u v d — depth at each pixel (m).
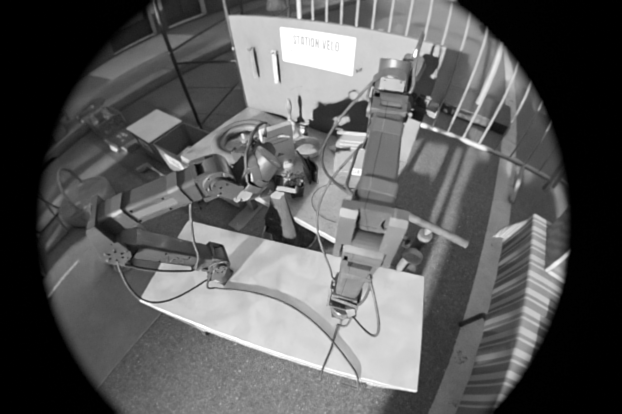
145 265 1.366
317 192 0.824
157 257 0.501
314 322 0.637
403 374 0.556
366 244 0.334
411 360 0.574
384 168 0.322
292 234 0.799
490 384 0.412
